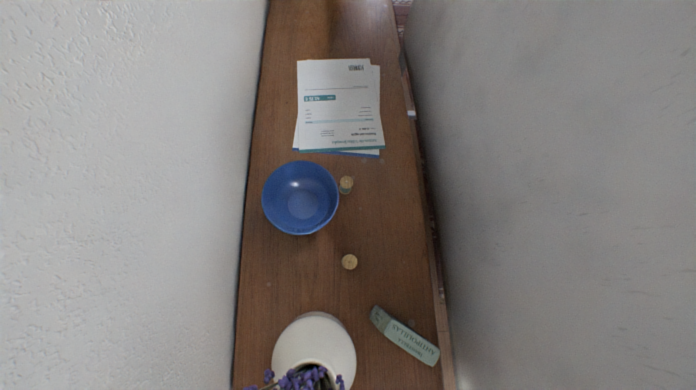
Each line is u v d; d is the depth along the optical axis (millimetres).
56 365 138
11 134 120
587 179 249
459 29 497
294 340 280
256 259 458
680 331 173
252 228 477
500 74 380
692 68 165
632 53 204
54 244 142
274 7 693
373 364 404
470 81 469
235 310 452
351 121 562
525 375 336
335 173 520
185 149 298
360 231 481
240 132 502
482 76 429
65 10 147
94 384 163
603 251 234
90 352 162
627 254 212
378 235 479
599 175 237
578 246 260
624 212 214
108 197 184
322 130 552
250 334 415
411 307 437
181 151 289
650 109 193
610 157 226
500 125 391
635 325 205
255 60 606
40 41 133
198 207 329
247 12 534
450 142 553
